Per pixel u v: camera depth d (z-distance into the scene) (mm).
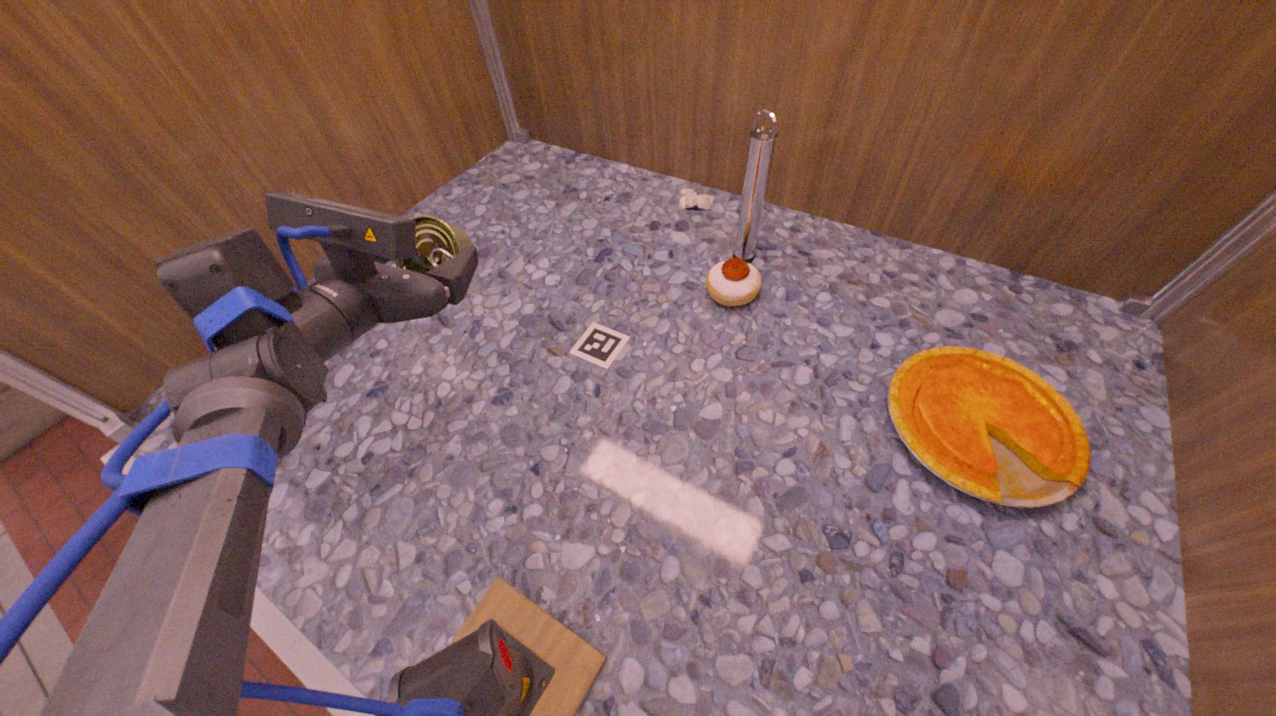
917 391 623
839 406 643
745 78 789
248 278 289
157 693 125
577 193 1006
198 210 694
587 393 682
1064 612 476
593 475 603
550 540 555
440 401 690
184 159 658
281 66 713
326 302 348
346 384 720
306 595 532
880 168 779
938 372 635
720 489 581
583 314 782
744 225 767
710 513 563
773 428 629
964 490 535
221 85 661
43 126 535
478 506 586
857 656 465
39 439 1617
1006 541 522
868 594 499
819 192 868
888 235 858
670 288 807
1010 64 598
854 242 853
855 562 519
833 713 438
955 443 570
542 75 1008
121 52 565
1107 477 559
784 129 817
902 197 795
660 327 753
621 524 562
